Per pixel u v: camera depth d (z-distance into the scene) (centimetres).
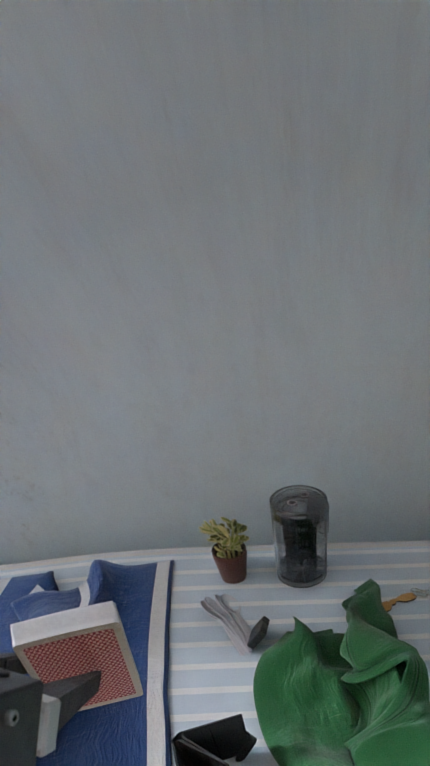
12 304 67.5
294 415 80.7
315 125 58.7
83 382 72.3
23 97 59.8
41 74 59.0
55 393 73.5
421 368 74.5
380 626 70.7
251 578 84.5
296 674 64.0
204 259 62.8
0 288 66.8
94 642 25.8
